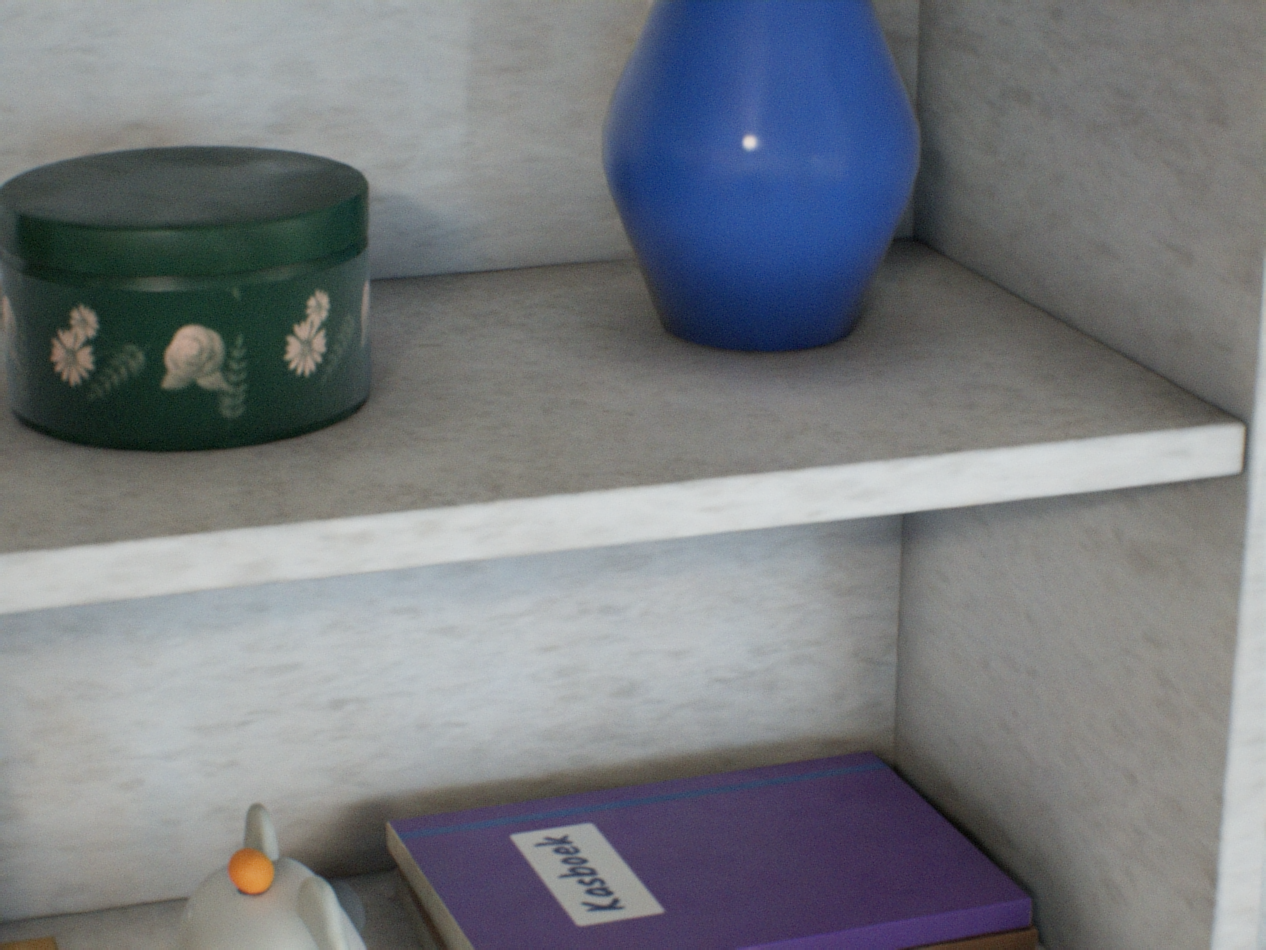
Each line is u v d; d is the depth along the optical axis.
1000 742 1.175
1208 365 0.988
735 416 0.969
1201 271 0.986
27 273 0.930
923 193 1.191
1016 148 1.108
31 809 1.154
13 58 1.062
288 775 1.186
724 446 0.939
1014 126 1.107
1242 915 1.023
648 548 1.209
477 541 0.886
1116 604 1.069
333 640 1.175
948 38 1.153
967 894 1.114
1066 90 1.064
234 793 1.181
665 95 1.006
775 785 1.208
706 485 0.906
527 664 1.207
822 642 1.250
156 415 0.925
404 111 1.118
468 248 1.143
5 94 1.065
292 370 0.935
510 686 1.207
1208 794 1.017
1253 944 1.029
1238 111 0.951
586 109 1.142
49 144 1.076
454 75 1.120
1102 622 1.081
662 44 1.012
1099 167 1.046
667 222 1.015
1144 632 1.050
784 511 0.918
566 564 1.199
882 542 1.244
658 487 0.902
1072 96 1.060
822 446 0.939
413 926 1.161
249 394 0.929
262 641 1.165
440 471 0.914
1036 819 1.150
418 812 1.211
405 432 0.951
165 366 0.920
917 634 1.242
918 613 1.239
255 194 0.948
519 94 1.131
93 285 0.915
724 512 0.911
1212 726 1.010
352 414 0.966
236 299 0.918
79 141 1.080
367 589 1.173
